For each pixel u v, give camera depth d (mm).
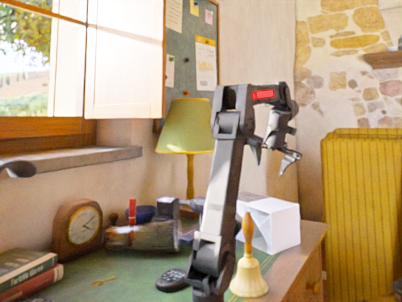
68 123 1187
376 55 2928
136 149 1228
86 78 1270
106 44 1200
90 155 1043
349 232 1599
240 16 2259
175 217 1001
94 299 649
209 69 1797
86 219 875
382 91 2938
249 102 684
